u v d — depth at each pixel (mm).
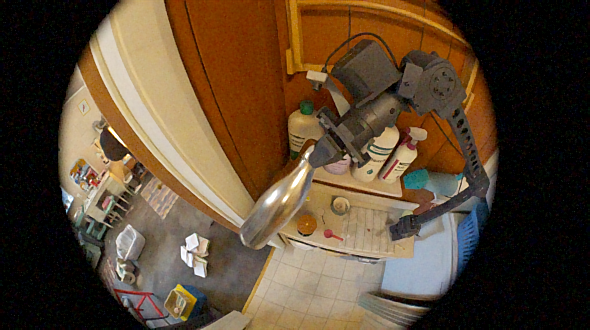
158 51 86
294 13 222
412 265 555
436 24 91
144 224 1479
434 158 347
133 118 150
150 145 191
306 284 980
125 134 180
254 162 364
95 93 98
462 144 113
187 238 1256
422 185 356
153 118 114
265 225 247
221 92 204
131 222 1475
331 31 260
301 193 224
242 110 269
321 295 872
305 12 243
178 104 131
